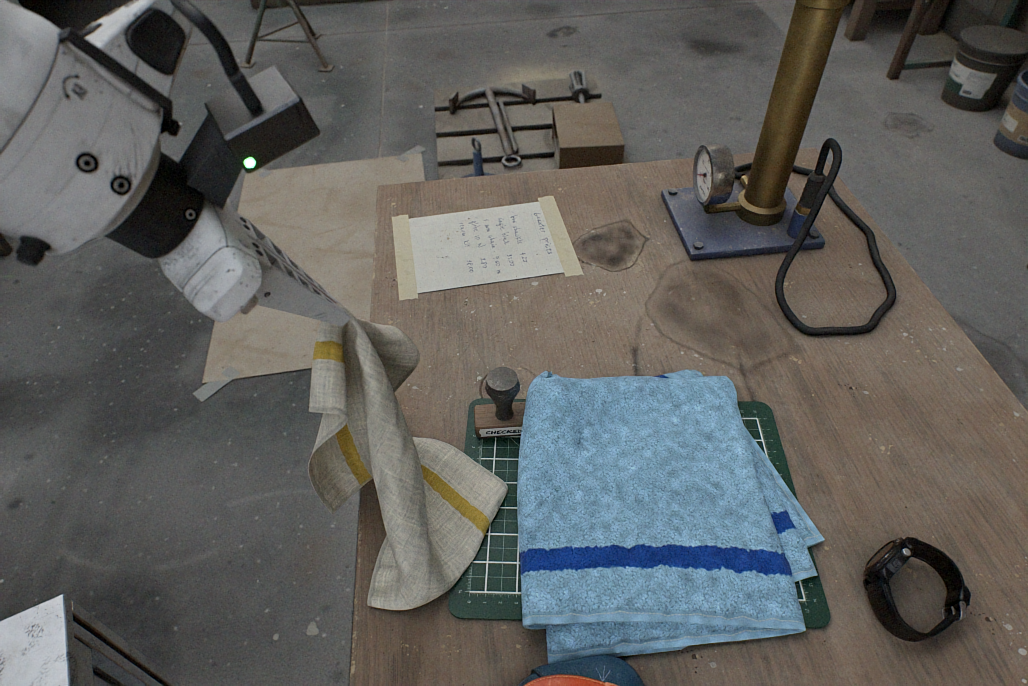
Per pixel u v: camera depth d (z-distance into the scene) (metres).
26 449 1.748
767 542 0.531
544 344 0.724
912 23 2.819
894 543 0.517
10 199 0.262
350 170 2.614
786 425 0.642
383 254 0.838
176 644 1.394
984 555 0.547
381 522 0.584
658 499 0.552
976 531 0.562
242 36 3.553
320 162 2.669
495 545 0.563
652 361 0.703
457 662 0.502
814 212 0.712
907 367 0.687
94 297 2.152
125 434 1.772
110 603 1.459
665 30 3.443
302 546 1.537
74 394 1.873
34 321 2.083
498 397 0.588
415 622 0.524
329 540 1.545
